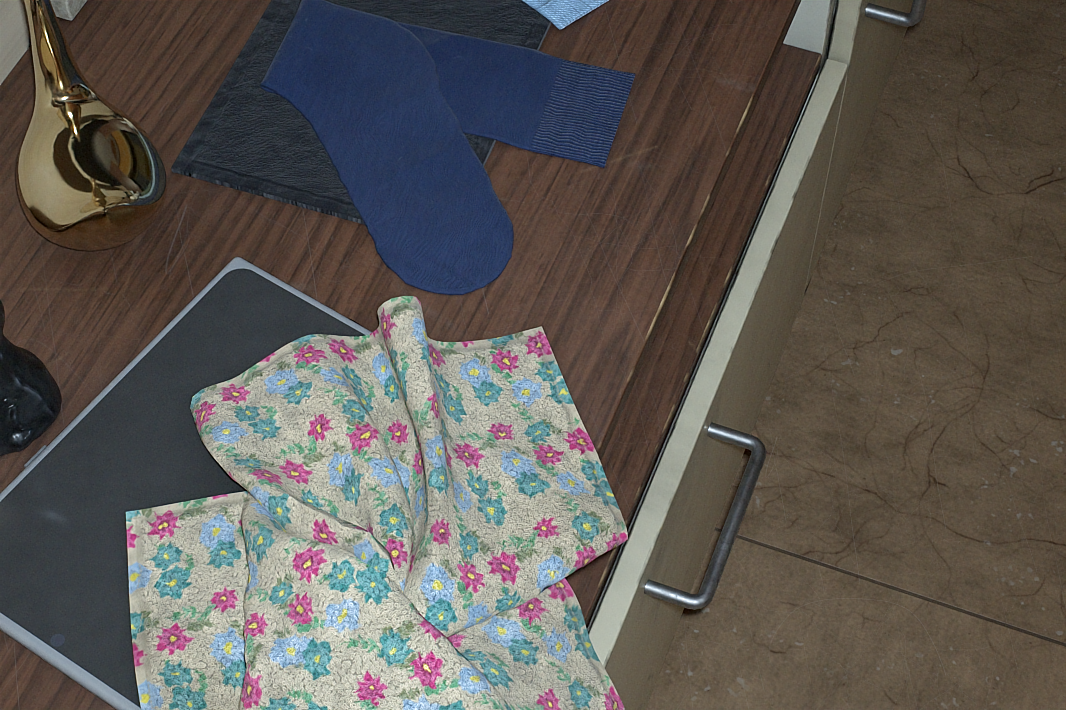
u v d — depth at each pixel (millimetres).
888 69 1786
